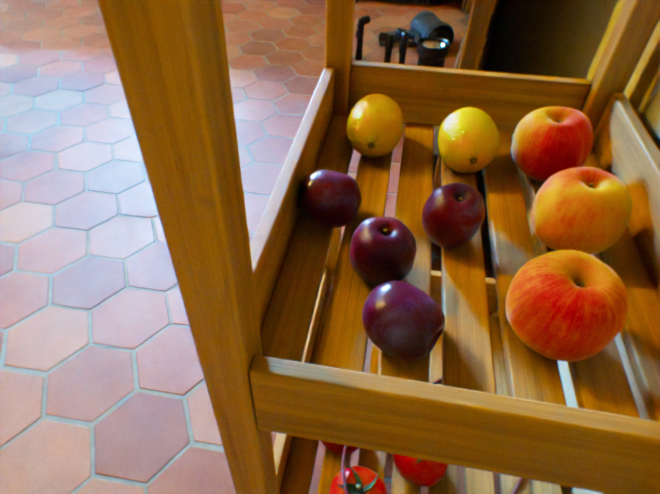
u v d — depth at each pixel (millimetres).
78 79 1682
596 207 362
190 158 167
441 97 562
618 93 508
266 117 1520
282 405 276
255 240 333
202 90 150
